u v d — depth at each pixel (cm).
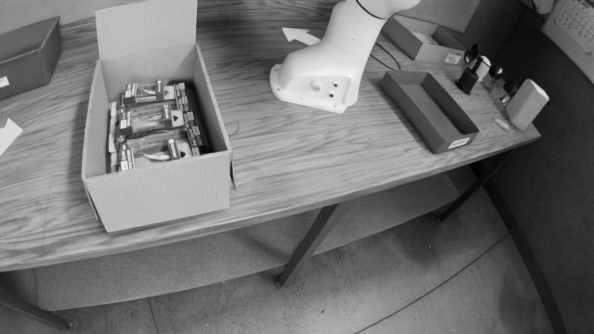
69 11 58.4
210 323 110.2
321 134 63.1
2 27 47.7
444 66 104.7
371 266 141.0
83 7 60.1
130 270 94.7
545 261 143.2
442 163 67.0
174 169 37.6
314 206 54.3
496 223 177.1
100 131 45.6
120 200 36.7
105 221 37.7
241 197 50.3
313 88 65.4
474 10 115.4
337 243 120.3
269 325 115.1
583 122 107.6
